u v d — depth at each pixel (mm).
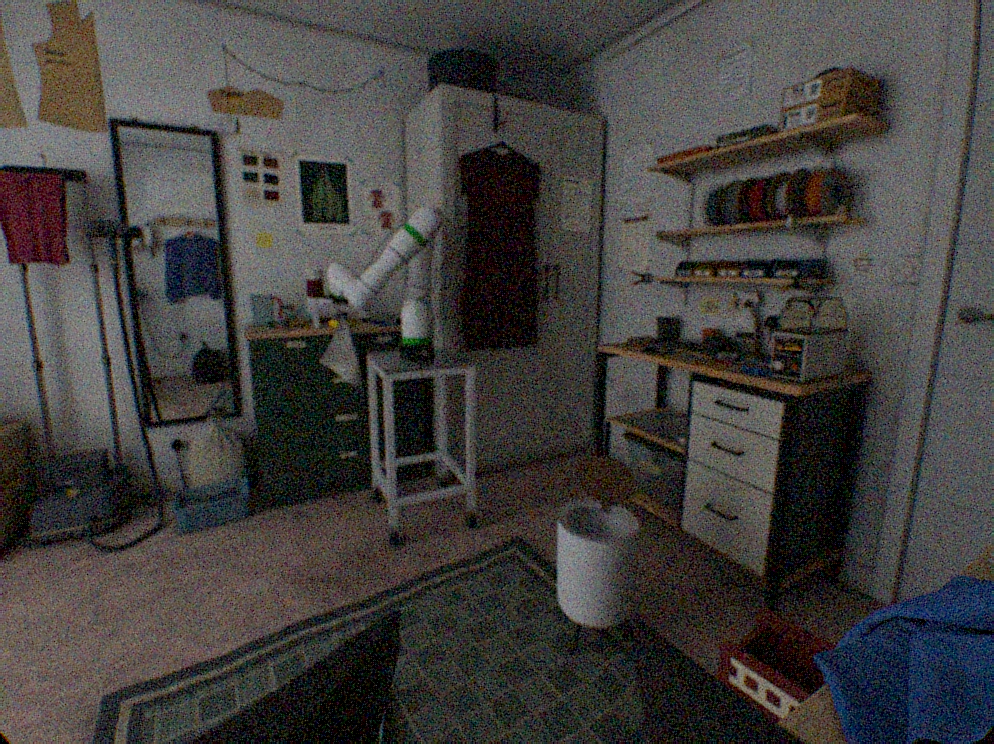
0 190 1732
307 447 2185
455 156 2208
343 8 2190
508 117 2309
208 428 2381
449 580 1663
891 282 1479
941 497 1403
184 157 2155
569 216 2569
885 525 1525
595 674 1271
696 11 2037
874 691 263
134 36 2014
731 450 1567
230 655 1325
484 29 2382
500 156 2248
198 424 2357
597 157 2596
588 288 2704
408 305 1933
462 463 2465
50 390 2055
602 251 2720
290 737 64
